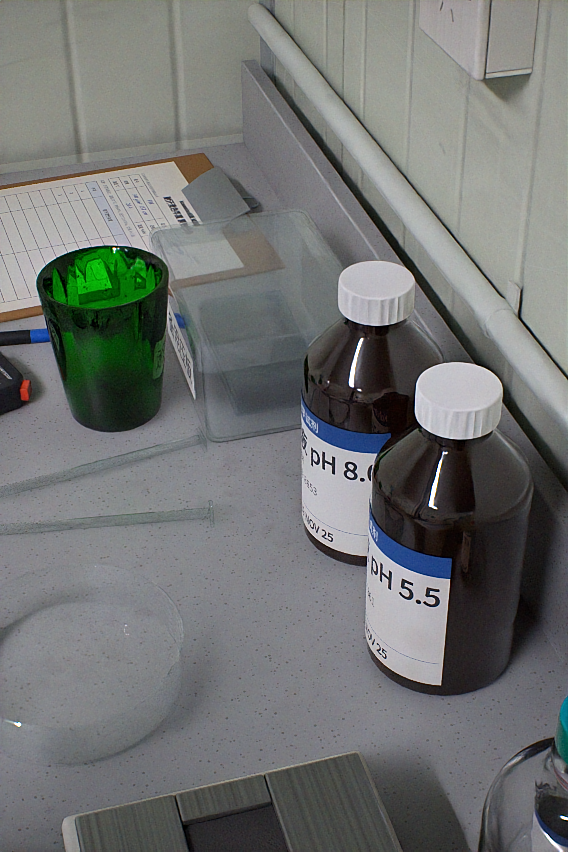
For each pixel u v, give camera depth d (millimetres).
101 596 753
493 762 653
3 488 833
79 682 700
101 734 671
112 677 703
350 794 569
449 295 884
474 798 636
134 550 784
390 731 670
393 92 921
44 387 924
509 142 745
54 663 711
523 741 664
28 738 670
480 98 774
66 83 1194
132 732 672
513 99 730
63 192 1162
